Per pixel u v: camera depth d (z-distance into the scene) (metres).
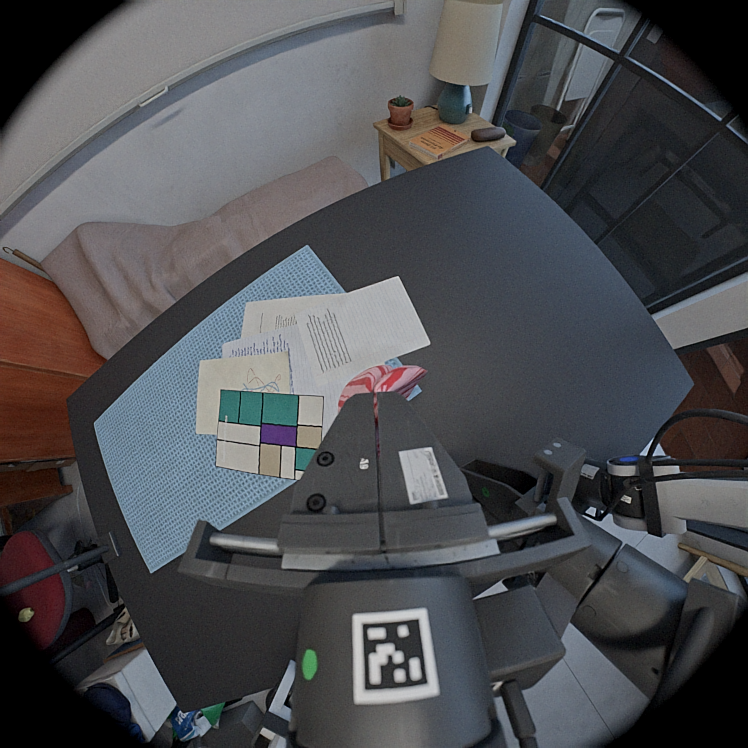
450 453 0.393
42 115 0.307
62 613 0.513
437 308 0.449
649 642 0.057
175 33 0.339
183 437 0.418
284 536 0.071
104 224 0.596
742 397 0.984
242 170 0.790
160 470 0.405
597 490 0.283
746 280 0.387
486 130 0.710
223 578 0.062
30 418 0.546
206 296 0.486
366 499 0.088
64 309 0.602
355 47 0.571
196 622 0.334
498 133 0.715
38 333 0.487
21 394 0.470
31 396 0.500
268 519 0.382
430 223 0.494
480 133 0.709
